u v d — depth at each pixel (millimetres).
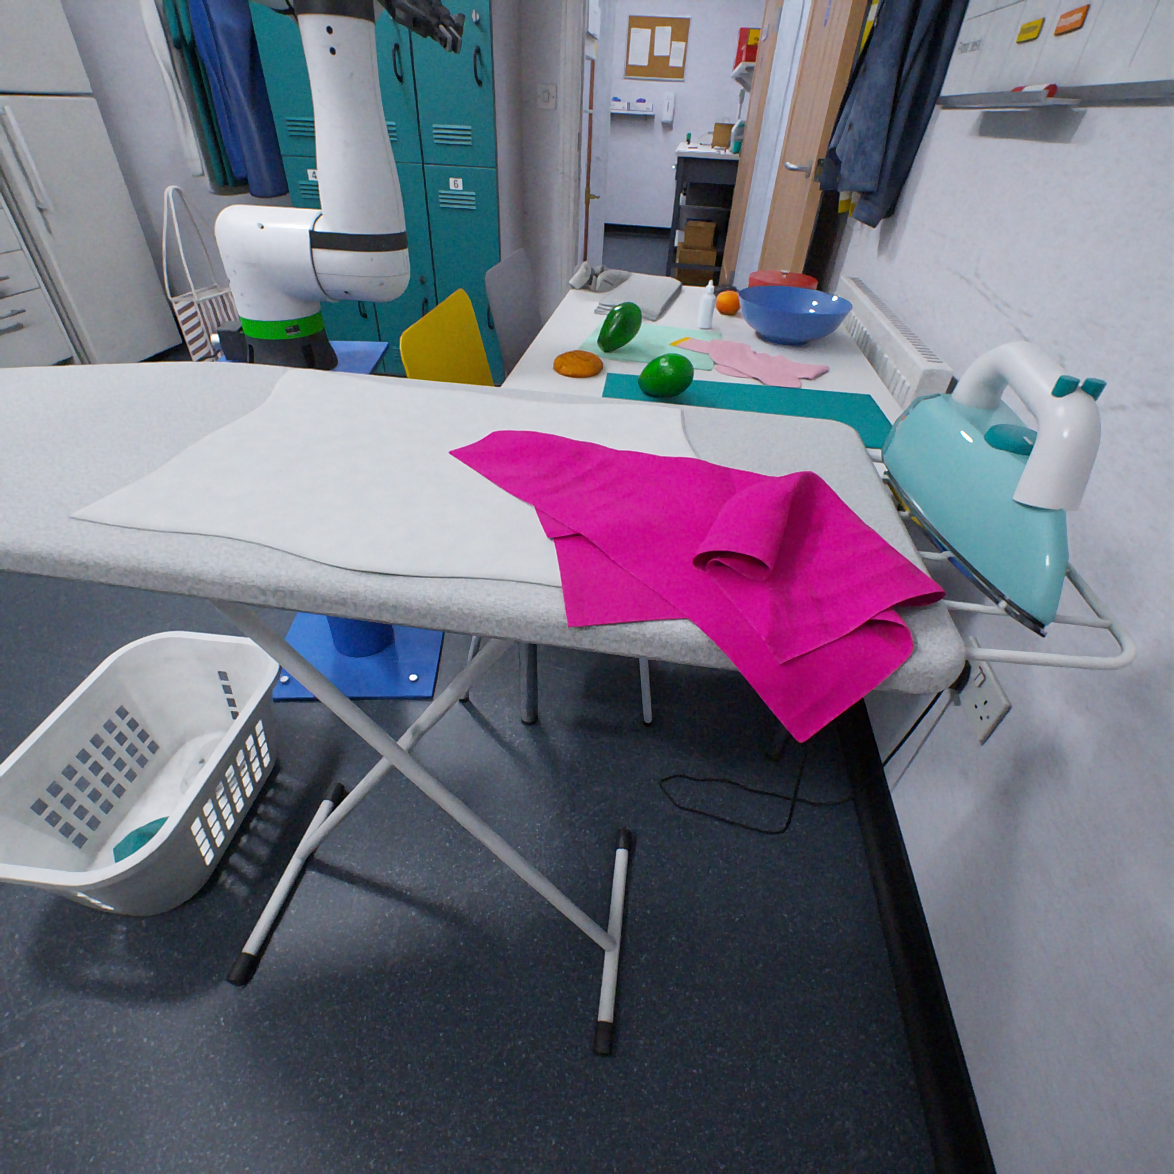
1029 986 730
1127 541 668
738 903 1085
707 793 1259
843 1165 815
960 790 930
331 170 871
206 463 478
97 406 557
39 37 2301
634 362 1170
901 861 1066
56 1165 780
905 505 505
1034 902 740
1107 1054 608
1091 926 650
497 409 587
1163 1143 537
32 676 1423
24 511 417
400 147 2327
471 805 1214
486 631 370
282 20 2137
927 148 1374
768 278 1489
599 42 3290
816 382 1127
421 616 370
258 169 2500
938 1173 812
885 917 1074
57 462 473
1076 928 670
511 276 1468
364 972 973
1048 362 412
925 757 1049
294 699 1399
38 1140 798
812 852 1167
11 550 391
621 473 486
